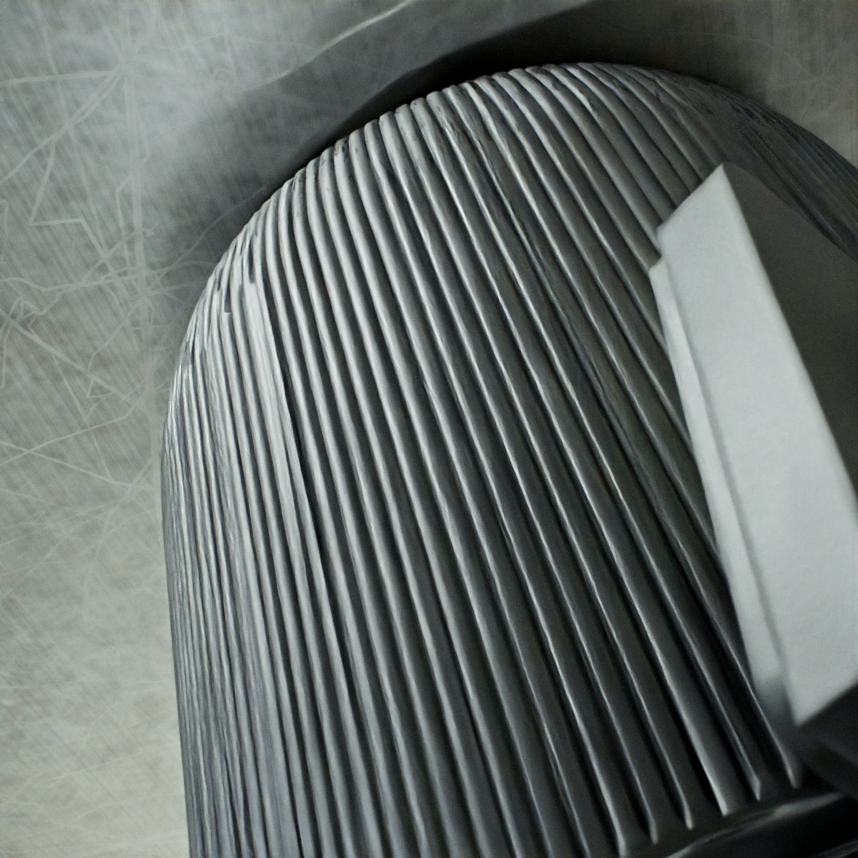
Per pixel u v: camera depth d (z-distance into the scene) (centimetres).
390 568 8.8
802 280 6.6
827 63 14.4
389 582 8.8
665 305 7.1
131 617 17.8
